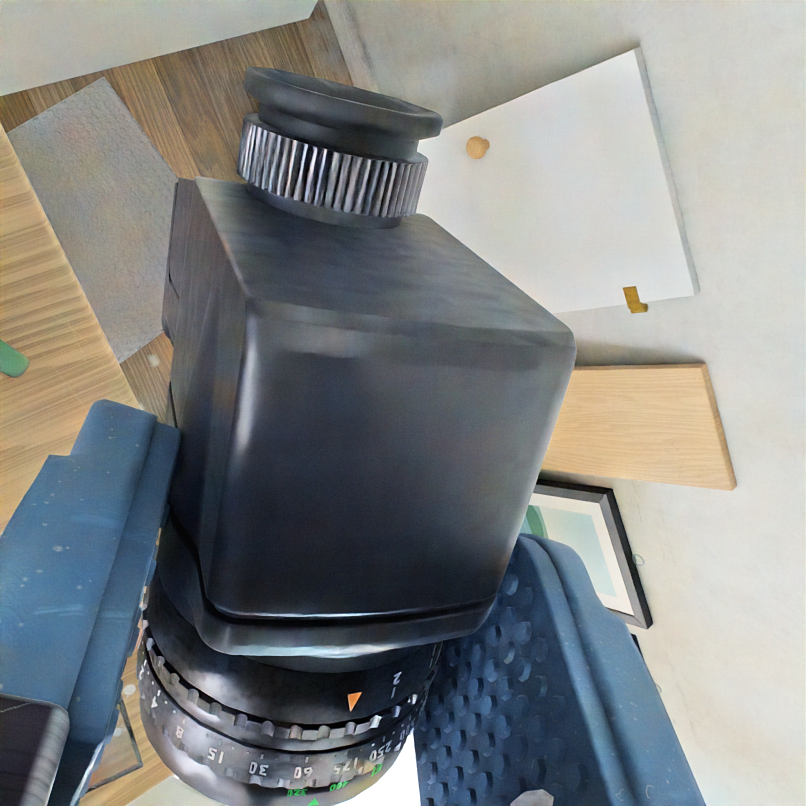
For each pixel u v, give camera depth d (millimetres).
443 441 78
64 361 479
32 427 473
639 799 77
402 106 113
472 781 99
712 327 944
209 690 95
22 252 462
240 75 1259
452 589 89
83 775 60
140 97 1189
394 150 101
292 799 102
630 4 838
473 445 80
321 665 91
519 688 96
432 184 1141
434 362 74
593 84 893
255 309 69
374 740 102
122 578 70
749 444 979
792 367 873
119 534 73
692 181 873
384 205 102
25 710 55
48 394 476
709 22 772
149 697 103
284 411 72
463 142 1065
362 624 86
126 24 1066
